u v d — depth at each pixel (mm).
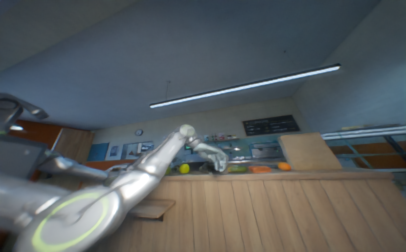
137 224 794
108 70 1858
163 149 314
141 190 218
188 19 1241
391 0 1125
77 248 136
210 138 3334
